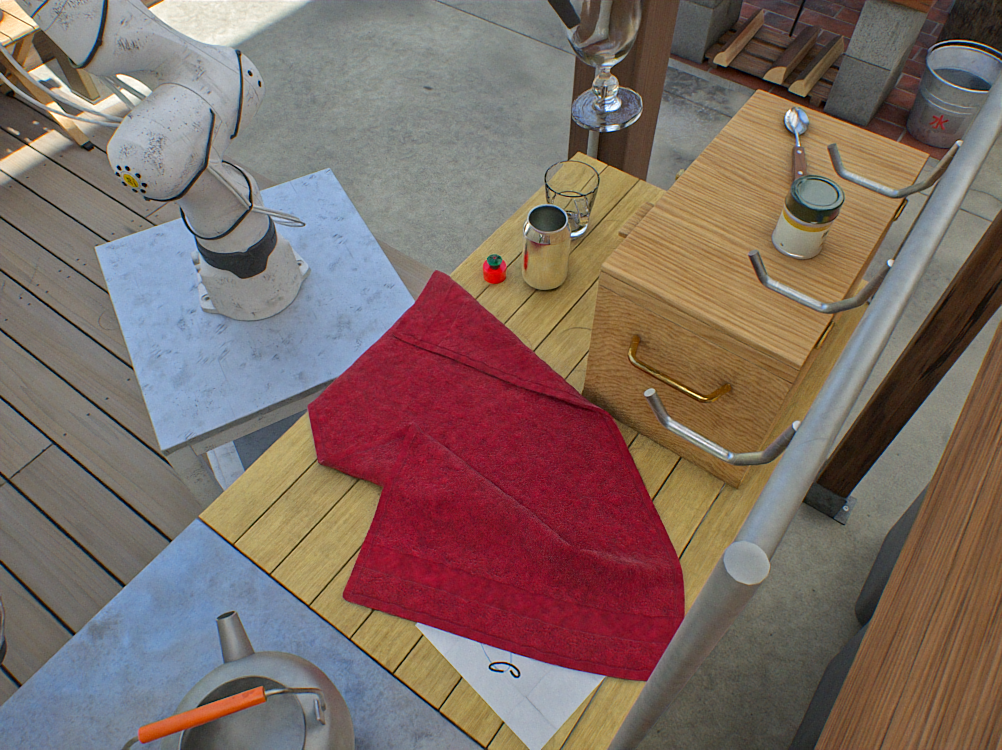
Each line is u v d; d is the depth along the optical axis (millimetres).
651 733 1434
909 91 2633
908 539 591
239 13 2936
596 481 907
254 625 808
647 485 909
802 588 1600
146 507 1694
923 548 531
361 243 1342
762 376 746
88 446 1785
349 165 2403
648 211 841
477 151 2446
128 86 1016
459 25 2889
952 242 2211
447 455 905
